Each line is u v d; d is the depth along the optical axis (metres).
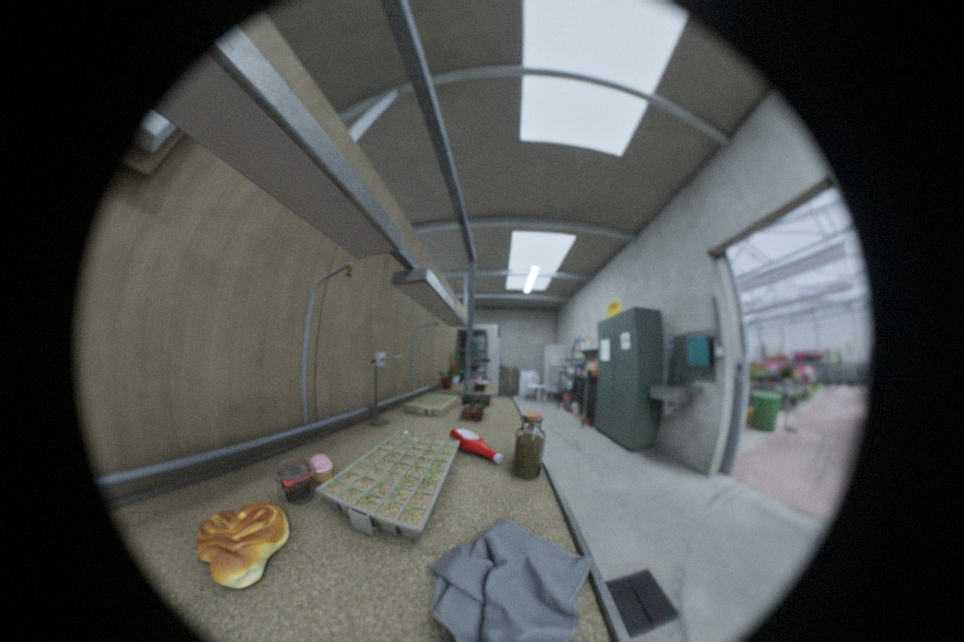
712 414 0.754
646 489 0.837
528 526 0.225
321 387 0.523
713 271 0.745
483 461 0.474
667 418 1.307
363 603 0.066
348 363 0.671
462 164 1.254
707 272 0.802
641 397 1.498
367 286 0.765
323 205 0.156
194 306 0.119
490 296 4.918
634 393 1.550
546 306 5.710
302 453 0.340
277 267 0.323
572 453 1.712
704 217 0.656
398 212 0.914
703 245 0.771
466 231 1.150
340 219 0.191
